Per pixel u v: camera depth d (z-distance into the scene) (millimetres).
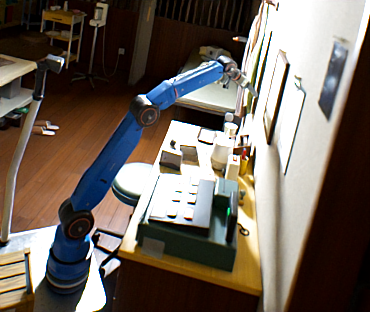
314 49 1220
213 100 3234
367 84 812
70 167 2945
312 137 1043
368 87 813
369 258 880
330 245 880
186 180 1568
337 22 1031
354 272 882
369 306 837
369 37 797
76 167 2960
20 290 1470
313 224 879
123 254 1299
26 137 1731
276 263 1145
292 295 914
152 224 1313
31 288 1490
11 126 3385
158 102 1674
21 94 3840
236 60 4787
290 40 1674
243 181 1856
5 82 3119
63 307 1560
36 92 1702
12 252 1634
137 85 4984
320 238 881
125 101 4397
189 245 1295
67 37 4956
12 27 6680
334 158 847
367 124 825
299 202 1039
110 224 2425
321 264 891
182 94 1738
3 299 1422
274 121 1620
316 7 1311
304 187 1021
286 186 1216
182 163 1915
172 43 5238
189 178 1584
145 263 1291
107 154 1620
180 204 1409
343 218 866
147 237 1313
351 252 875
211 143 2167
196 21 7992
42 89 1712
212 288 1279
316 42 1212
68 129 3518
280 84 1610
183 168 1872
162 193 1470
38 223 2322
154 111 1649
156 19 5220
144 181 2090
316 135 1010
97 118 3845
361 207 855
